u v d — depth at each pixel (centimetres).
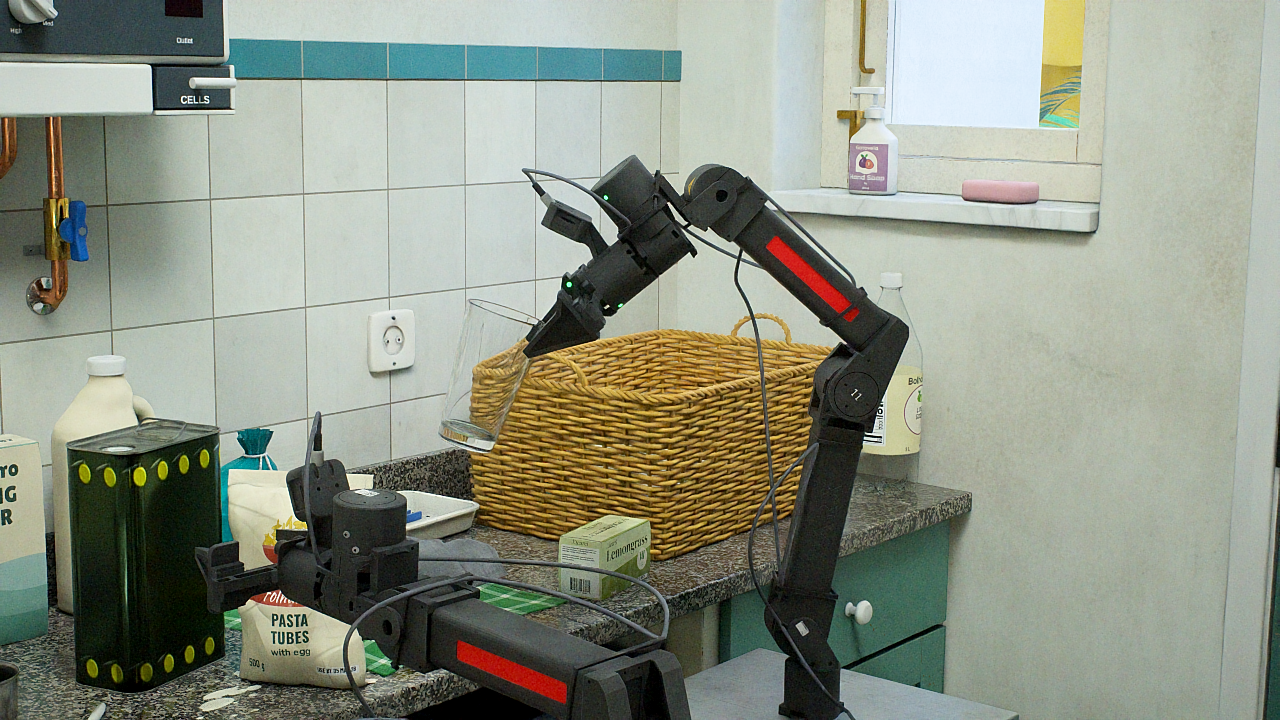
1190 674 250.7
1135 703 256.5
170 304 222.0
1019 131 274.2
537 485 237.0
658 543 227.4
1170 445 248.6
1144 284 248.3
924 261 269.9
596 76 278.4
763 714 197.0
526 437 236.5
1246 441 240.3
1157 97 244.0
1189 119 241.5
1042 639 264.7
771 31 282.6
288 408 238.4
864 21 285.1
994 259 262.5
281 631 177.8
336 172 240.3
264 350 234.2
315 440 155.1
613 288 185.7
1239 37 236.0
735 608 227.4
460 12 255.9
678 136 296.3
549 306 276.3
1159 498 250.5
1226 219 239.9
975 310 265.4
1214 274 241.8
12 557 191.9
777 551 191.1
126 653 176.9
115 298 215.7
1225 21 236.9
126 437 183.1
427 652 146.0
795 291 187.4
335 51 237.5
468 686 187.5
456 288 260.3
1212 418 244.3
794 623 191.5
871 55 289.2
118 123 213.4
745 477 239.7
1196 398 245.4
